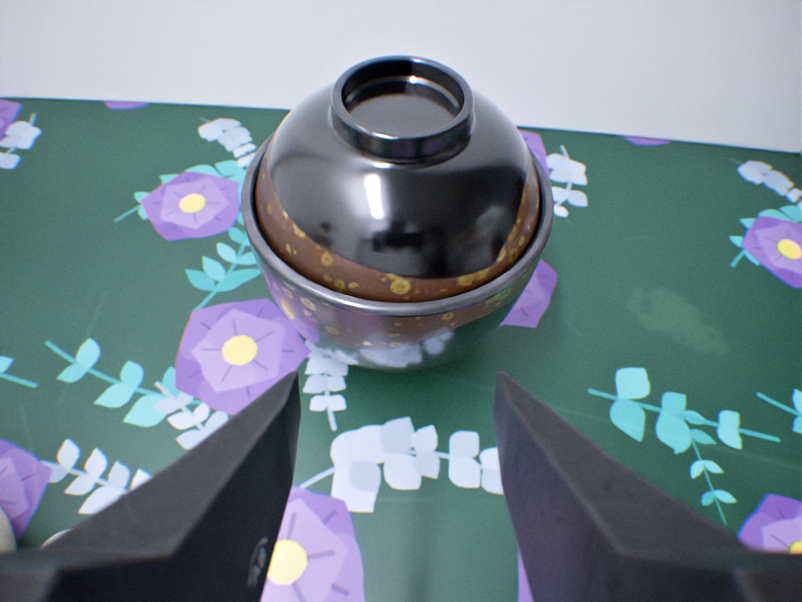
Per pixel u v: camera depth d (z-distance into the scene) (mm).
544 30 334
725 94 358
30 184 340
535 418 104
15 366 272
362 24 338
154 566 66
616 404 276
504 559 234
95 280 303
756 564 52
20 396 264
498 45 343
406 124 201
